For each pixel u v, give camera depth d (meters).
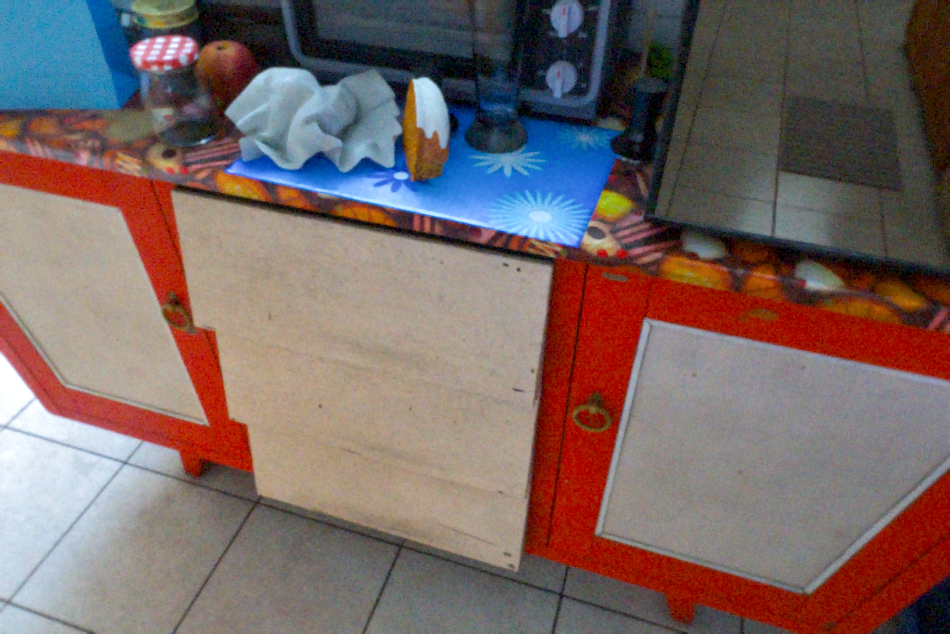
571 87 0.765
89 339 1.090
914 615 1.240
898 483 0.763
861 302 0.607
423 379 0.816
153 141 0.790
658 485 0.893
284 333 0.846
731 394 0.753
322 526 1.366
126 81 0.876
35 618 1.232
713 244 0.652
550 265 0.695
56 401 1.257
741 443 0.797
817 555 0.887
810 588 0.931
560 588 1.276
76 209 0.890
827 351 0.672
